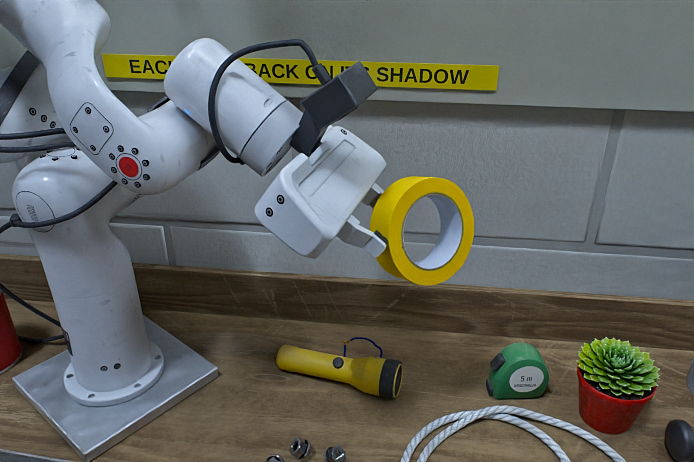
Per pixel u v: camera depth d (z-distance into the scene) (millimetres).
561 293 847
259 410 755
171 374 788
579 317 854
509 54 698
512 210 807
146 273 908
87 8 582
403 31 700
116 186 662
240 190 840
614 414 697
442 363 834
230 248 891
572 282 850
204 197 853
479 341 877
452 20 688
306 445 682
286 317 917
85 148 563
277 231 520
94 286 674
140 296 932
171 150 557
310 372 792
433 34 698
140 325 750
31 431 724
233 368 824
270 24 714
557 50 690
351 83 522
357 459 689
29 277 940
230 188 841
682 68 683
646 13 660
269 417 745
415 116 760
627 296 841
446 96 731
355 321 905
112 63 759
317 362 787
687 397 778
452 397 776
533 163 772
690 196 768
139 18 730
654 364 834
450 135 767
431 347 864
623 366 696
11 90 624
